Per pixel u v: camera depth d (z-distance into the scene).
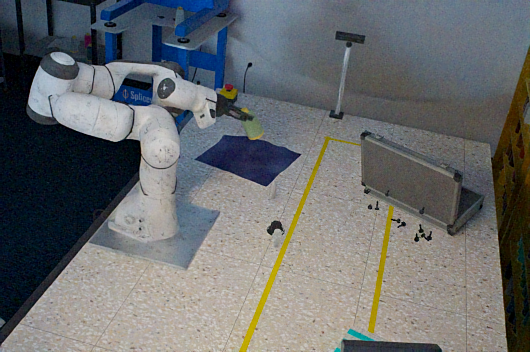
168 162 1.802
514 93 3.943
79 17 4.658
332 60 4.285
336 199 2.321
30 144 3.974
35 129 4.139
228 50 4.459
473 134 4.260
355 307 1.848
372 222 2.220
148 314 1.743
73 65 1.766
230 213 2.182
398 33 4.074
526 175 3.059
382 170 2.195
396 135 2.803
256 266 1.960
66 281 1.820
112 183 3.696
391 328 1.789
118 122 1.780
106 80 1.916
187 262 1.923
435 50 4.060
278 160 2.514
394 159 2.115
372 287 1.929
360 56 4.217
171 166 1.871
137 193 2.018
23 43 4.419
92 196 3.566
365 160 2.222
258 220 2.164
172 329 1.705
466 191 2.339
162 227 1.991
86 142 4.061
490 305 1.911
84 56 4.454
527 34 3.855
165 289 1.833
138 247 1.960
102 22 3.771
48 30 4.723
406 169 2.107
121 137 1.815
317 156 2.575
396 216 2.266
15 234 3.219
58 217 3.374
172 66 2.057
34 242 3.182
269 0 4.204
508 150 3.996
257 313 1.788
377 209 2.272
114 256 1.933
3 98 4.465
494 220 2.306
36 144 3.981
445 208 2.103
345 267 1.998
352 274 1.972
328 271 1.973
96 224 2.062
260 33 4.333
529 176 3.059
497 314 1.880
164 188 1.927
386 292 1.916
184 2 3.898
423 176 2.073
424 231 2.205
